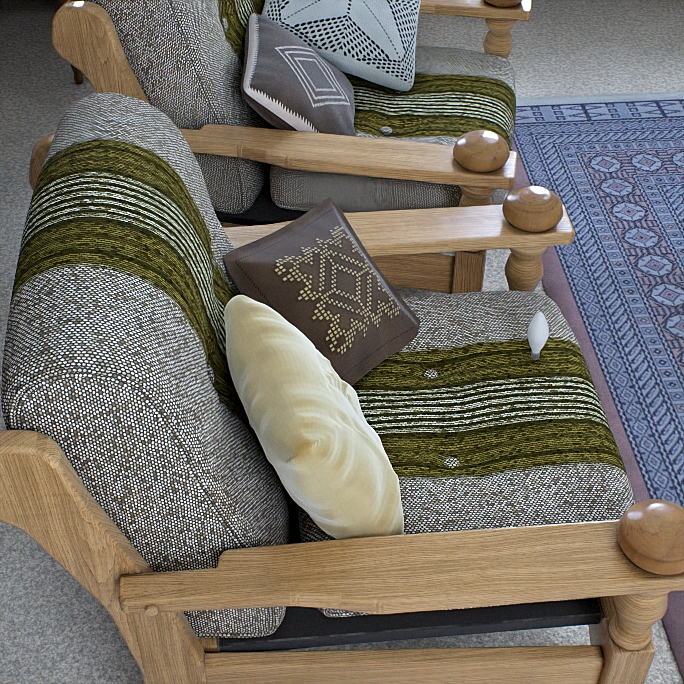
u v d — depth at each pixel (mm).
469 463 1603
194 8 2036
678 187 2904
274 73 2098
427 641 1865
